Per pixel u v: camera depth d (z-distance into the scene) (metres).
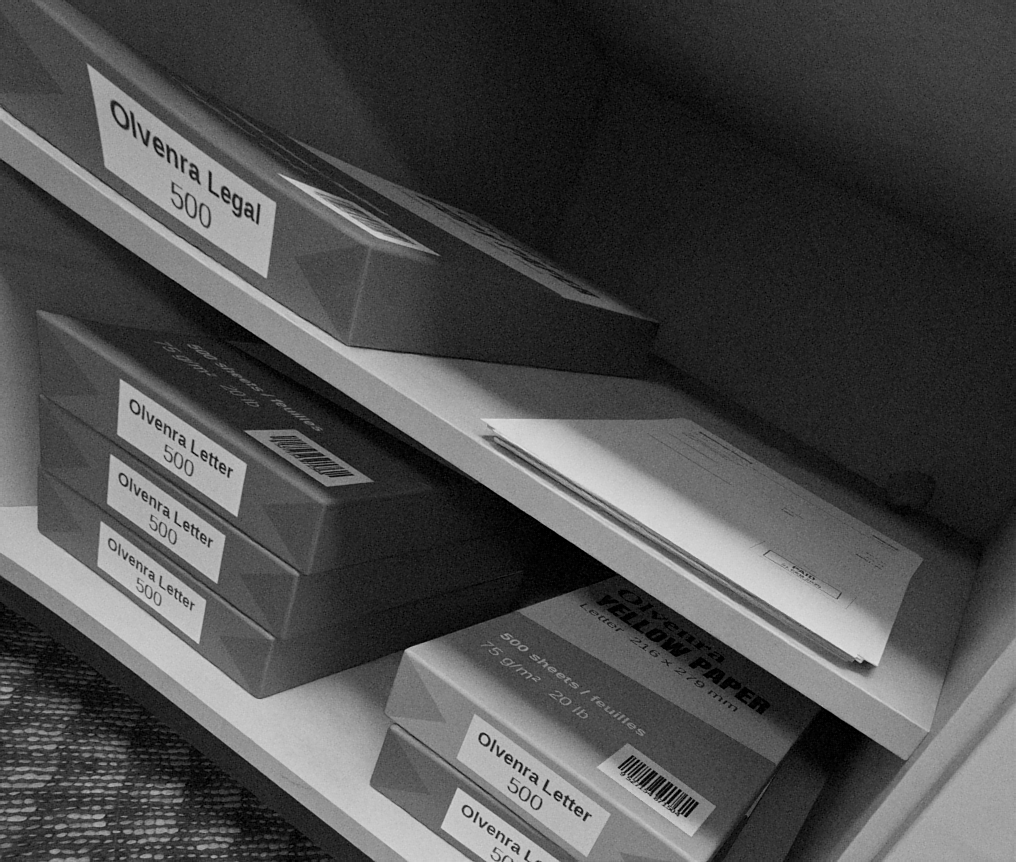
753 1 0.406
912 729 0.334
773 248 0.811
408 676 0.459
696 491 0.449
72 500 0.531
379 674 0.595
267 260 0.407
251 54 0.545
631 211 0.857
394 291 0.409
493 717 0.442
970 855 0.300
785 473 0.664
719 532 0.403
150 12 0.503
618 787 0.436
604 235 0.877
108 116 0.417
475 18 0.663
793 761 0.773
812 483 0.682
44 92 0.427
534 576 0.854
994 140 0.399
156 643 0.518
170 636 0.529
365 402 0.396
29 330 0.522
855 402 0.825
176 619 0.525
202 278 0.413
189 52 0.521
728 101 0.655
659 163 0.830
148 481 0.494
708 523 0.407
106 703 0.611
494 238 0.640
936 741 0.311
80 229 0.516
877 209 0.763
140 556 0.521
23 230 0.499
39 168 0.431
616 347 0.643
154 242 0.418
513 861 0.470
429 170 0.697
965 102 0.373
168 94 0.422
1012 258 0.652
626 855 0.431
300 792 0.484
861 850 0.340
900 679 0.369
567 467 0.377
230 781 0.602
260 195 0.396
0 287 0.503
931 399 0.795
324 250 0.391
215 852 0.548
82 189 0.425
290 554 0.466
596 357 0.625
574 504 0.367
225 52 0.534
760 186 0.798
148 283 0.557
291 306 0.410
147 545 0.515
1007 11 0.288
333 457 0.497
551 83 0.764
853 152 0.584
